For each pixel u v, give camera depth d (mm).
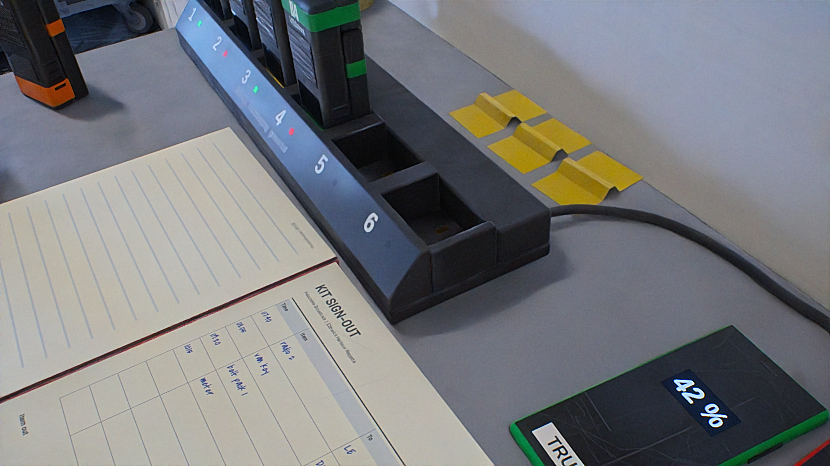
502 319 476
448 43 769
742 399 406
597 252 516
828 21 438
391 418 408
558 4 653
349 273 518
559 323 470
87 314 490
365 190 501
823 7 438
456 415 423
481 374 444
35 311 497
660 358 431
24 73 706
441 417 407
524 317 476
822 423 399
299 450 397
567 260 513
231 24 721
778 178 512
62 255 543
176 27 777
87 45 2557
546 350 454
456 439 396
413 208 525
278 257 518
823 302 516
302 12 525
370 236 485
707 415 400
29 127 696
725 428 393
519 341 461
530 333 465
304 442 401
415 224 530
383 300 470
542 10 676
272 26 601
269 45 632
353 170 519
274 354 449
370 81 631
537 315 476
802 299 471
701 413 401
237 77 661
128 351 458
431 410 410
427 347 463
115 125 688
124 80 753
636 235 527
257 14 625
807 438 397
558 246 524
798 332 452
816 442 395
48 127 694
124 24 2666
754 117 511
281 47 607
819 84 458
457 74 716
